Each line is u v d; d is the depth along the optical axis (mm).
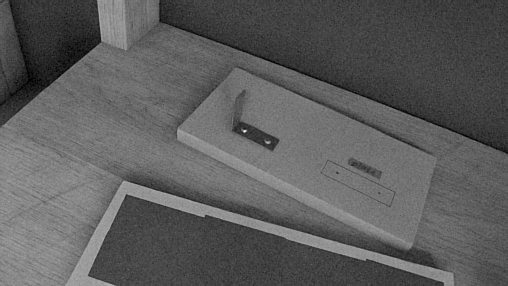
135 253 382
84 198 434
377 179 483
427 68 555
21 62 866
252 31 622
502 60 508
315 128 523
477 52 514
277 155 485
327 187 465
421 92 581
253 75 573
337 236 448
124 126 506
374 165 496
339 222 460
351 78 610
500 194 521
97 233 389
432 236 465
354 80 610
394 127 575
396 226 443
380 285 395
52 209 420
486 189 524
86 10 718
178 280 371
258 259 396
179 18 656
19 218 407
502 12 472
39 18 776
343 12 550
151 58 597
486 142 590
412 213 458
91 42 765
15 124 484
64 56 819
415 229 444
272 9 587
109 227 395
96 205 430
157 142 498
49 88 530
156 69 583
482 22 489
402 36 540
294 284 384
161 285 366
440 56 537
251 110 528
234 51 635
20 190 428
